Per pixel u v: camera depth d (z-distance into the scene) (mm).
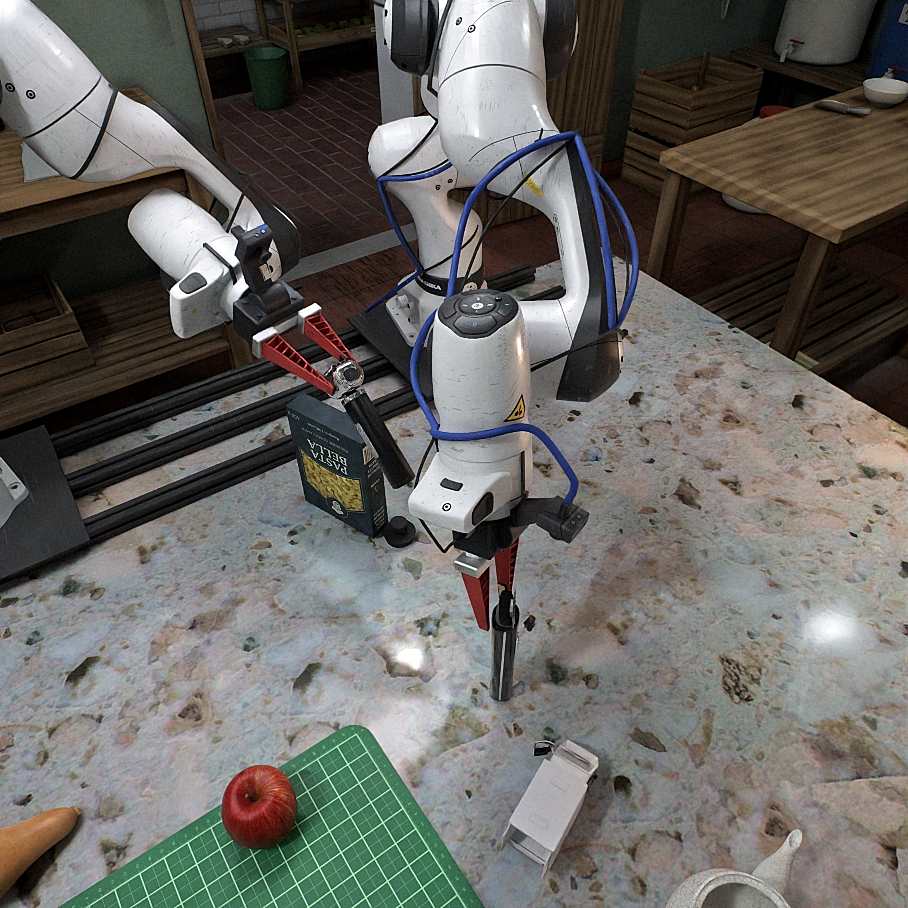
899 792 799
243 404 1284
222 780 814
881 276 3138
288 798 745
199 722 863
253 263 803
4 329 2380
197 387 1276
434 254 1223
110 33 2261
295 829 774
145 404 1239
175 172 2031
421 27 762
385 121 3775
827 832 770
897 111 2332
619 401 1283
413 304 1323
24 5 707
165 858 754
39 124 742
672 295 1532
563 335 671
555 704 876
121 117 782
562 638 941
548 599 985
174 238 838
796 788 803
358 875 742
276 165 4028
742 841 765
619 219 3537
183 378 2657
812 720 859
